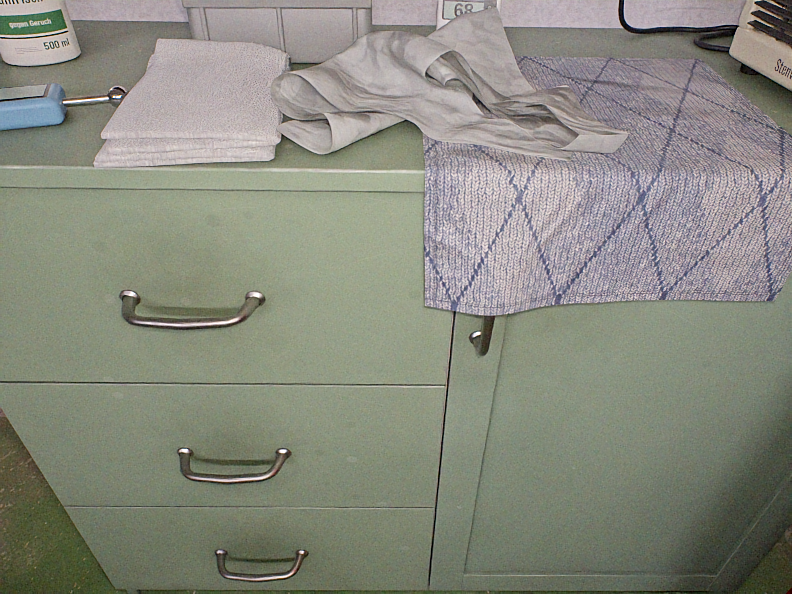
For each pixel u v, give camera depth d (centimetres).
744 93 66.1
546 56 74.9
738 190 51.7
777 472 82.7
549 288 57.0
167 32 80.2
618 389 71.7
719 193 51.8
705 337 66.3
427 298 57.8
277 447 77.3
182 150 50.7
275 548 93.8
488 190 51.3
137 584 101.4
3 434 135.9
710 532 92.8
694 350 67.6
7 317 62.9
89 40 77.1
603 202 52.2
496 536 93.3
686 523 91.1
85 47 74.9
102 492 83.7
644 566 99.7
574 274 56.6
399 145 54.7
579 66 71.9
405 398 71.4
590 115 60.4
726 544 95.2
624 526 91.6
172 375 68.7
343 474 81.2
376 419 73.8
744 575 100.2
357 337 65.0
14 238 56.6
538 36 81.4
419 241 57.0
